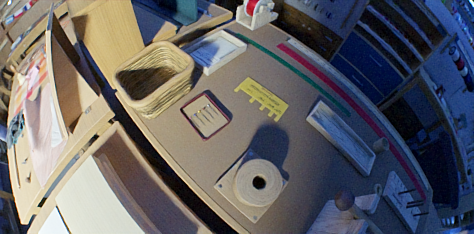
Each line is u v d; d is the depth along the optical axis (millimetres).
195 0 516
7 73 793
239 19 555
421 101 1080
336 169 366
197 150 357
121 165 361
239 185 271
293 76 471
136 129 1293
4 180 692
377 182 357
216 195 323
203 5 681
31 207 244
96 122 399
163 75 426
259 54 495
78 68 476
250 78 445
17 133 314
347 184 351
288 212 319
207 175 338
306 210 322
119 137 389
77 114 388
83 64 486
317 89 461
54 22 286
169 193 351
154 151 1237
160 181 359
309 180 350
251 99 418
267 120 402
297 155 372
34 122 339
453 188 289
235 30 540
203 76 439
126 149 379
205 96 405
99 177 284
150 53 374
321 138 396
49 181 311
